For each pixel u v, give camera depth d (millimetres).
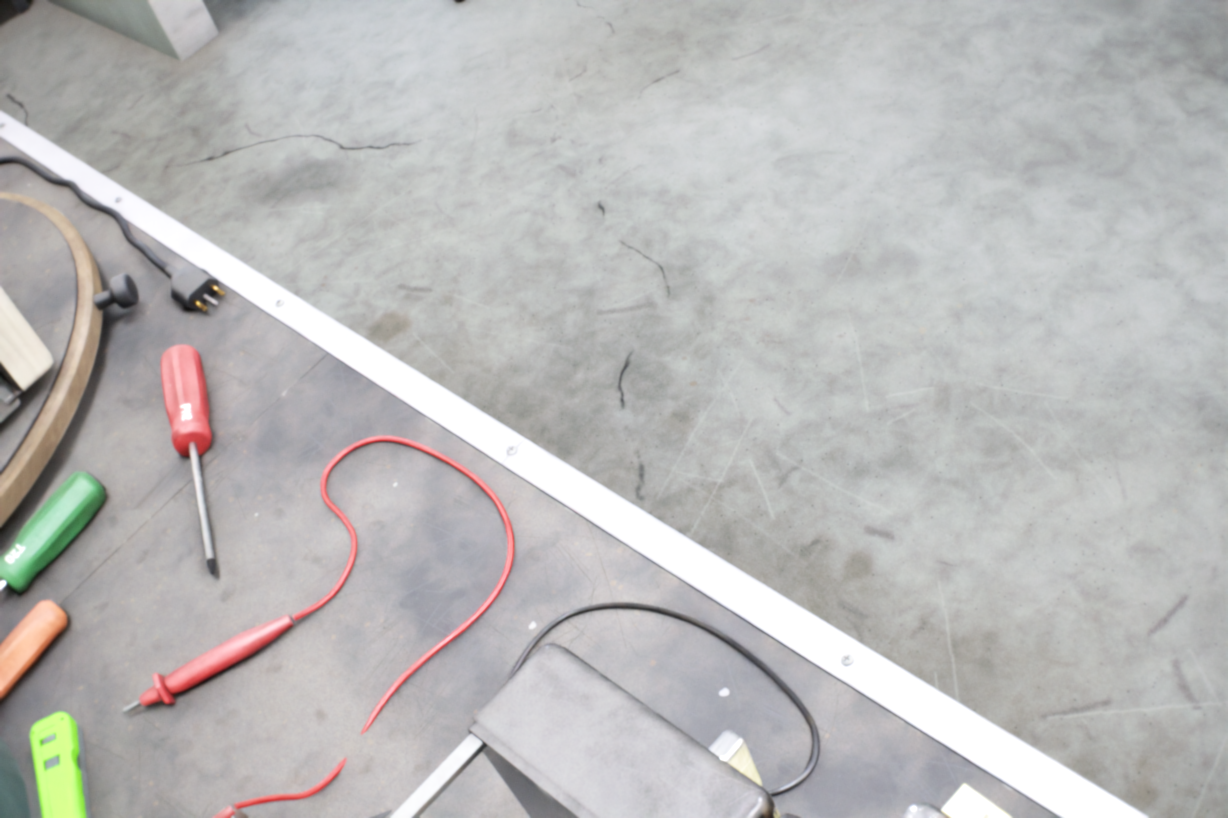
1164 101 2348
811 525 1991
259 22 3324
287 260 2687
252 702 892
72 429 1110
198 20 3292
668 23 2858
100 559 1009
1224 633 1715
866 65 2608
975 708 1748
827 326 2219
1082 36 2510
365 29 3161
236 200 2863
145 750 889
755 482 2064
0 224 1254
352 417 1032
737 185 2483
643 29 2866
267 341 1112
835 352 2181
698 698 813
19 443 1046
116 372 1141
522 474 954
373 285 2569
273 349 1104
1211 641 1713
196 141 3055
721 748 531
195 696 907
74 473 1029
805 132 2528
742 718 797
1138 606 1773
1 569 989
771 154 2513
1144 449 1921
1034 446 1974
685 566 873
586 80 2802
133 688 924
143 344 1154
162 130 3128
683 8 2879
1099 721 1690
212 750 876
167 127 3130
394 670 880
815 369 2170
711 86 2685
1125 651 1739
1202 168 2226
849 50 2650
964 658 1796
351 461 1004
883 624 1860
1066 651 1763
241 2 3419
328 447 1019
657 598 864
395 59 3042
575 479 939
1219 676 1681
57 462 1090
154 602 968
